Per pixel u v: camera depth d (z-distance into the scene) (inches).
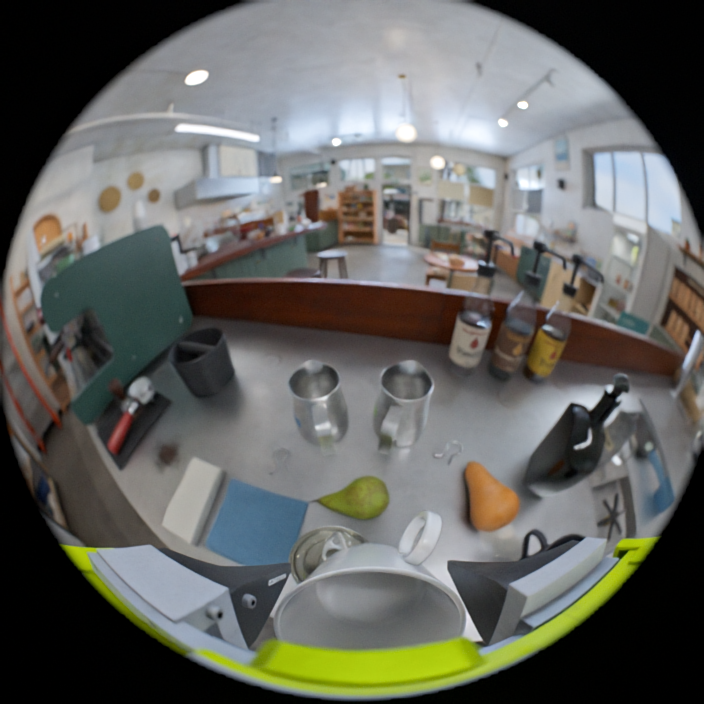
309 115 111.55
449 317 20.34
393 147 201.82
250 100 68.29
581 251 81.75
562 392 15.07
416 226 256.42
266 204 243.96
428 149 192.66
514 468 10.51
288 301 24.13
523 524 7.20
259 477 11.12
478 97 61.35
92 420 10.12
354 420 15.05
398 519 9.16
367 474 11.62
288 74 50.00
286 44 23.79
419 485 10.78
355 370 19.49
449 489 10.30
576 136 42.76
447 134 142.44
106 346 17.64
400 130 79.17
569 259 96.13
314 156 227.39
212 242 83.00
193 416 14.53
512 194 179.50
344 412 13.23
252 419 14.89
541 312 16.94
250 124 104.96
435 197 227.86
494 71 29.44
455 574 2.17
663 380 10.26
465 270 72.98
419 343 22.68
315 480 11.27
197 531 7.01
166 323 21.25
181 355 16.89
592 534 3.96
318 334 24.58
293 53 31.92
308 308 23.99
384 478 11.35
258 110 85.29
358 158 223.15
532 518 7.29
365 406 16.10
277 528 8.40
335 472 11.75
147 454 10.57
